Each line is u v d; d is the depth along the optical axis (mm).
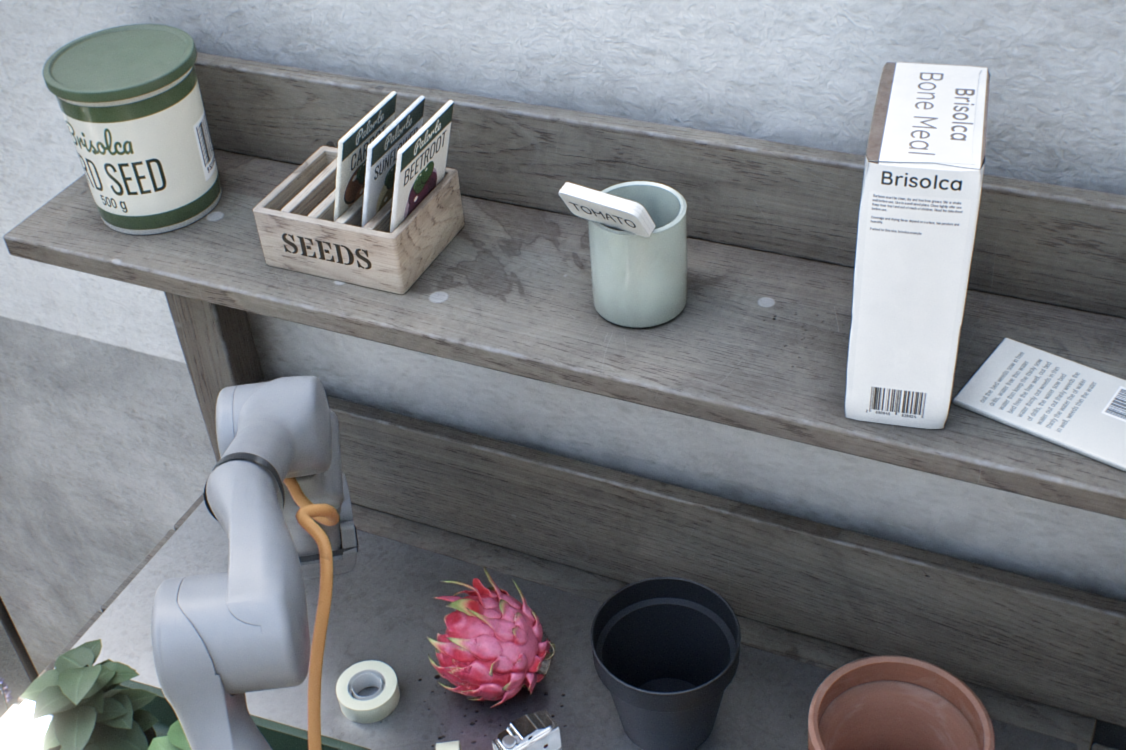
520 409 1284
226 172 1157
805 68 946
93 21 1214
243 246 1065
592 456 1281
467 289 997
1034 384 863
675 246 912
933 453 830
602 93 1030
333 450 990
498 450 1272
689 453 1223
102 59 1046
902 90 799
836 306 948
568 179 1042
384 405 1367
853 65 929
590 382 918
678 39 974
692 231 1022
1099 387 856
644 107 1021
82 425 1634
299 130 1131
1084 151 896
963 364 890
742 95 980
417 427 1307
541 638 1193
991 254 926
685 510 1208
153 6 1172
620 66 1009
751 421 877
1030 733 1143
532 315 967
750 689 1200
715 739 1162
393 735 1190
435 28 1059
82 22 1221
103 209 1087
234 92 1137
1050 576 1130
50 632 2024
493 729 1187
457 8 1039
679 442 1220
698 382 896
